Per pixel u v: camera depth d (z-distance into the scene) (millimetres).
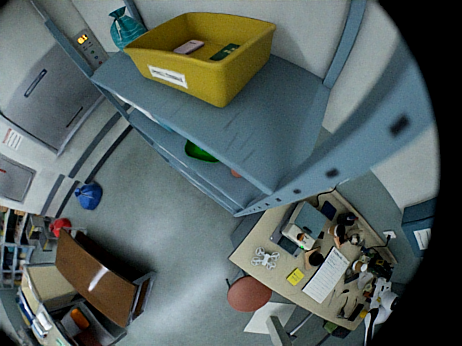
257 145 262
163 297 1228
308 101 268
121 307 873
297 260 548
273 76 311
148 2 383
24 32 315
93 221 1702
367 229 445
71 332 857
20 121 737
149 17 477
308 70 303
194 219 1471
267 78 312
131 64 469
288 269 545
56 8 391
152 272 1314
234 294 783
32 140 930
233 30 319
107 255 1347
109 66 521
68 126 1239
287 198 198
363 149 51
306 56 270
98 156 1842
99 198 1766
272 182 235
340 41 140
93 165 1846
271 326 748
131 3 397
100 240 1591
